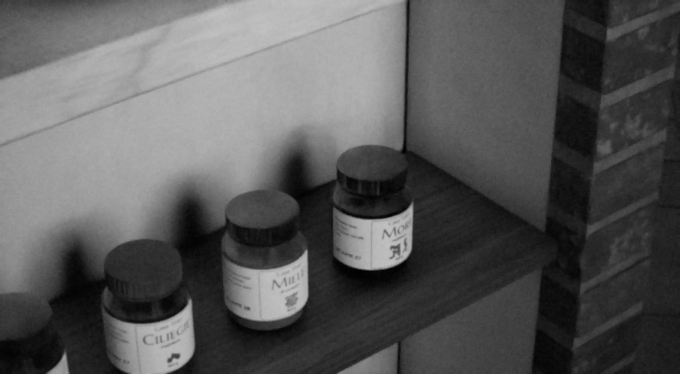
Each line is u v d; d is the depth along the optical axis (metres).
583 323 1.362
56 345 1.098
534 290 1.397
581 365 1.396
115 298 1.130
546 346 1.409
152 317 1.129
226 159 1.343
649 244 1.383
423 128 1.452
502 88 1.334
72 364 1.188
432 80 1.414
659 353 1.984
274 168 1.388
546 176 1.326
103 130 1.236
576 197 1.301
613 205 1.311
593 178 1.276
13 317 1.070
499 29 1.309
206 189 1.342
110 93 0.816
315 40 1.351
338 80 1.393
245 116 1.335
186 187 1.325
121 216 1.289
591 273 1.337
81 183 1.244
